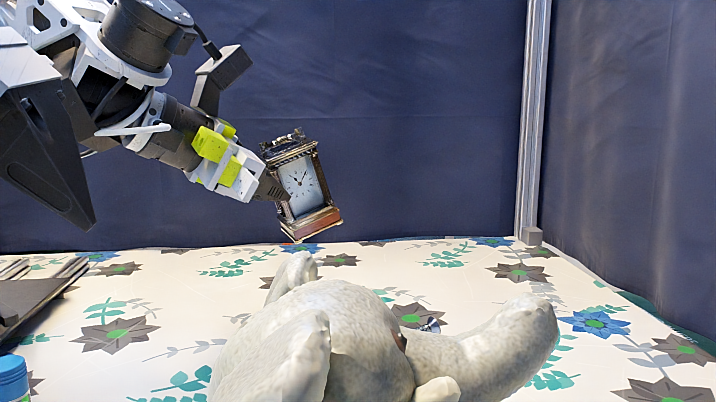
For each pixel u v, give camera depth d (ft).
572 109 2.795
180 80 2.869
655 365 1.760
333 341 0.642
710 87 1.858
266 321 0.703
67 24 1.360
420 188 3.206
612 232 2.437
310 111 2.971
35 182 0.763
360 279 2.553
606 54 2.451
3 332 1.833
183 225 3.035
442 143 3.146
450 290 2.410
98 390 1.635
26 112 0.739
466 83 3.060
